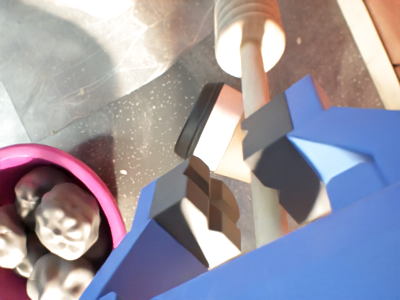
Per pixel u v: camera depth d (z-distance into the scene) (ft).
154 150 1.209
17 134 1.325
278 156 0.218
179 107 1.155
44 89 1.258
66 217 1.023
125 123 1.212
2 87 1.297
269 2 0.404
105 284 0.238
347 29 0.992
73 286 1.111
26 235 1.218
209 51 1.094
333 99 1.040
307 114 0.206
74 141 1.275
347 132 0.170
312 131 0.191
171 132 1.180
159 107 1.171
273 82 1.069
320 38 1.013
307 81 0.228
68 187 1.064
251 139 0.233
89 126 1.247
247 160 0.223
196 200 0.255
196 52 1.104
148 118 1.189
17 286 1.290
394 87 0.970
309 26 1.013
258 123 0.239
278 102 0.238
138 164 1.234
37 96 1.271
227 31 0.391
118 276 0.242
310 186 0.227
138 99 1.182
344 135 0.170
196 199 0.255
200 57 1.104
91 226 1.047
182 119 1.161
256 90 0.343
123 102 1.197
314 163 0.207
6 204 1.317
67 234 1.034
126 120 1.209
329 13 0.994
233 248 0.267
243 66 0.375
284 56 1.046
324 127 0.186
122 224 1.056
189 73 1.123
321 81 1.037
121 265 0.244
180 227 0.262
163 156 1.205
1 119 1.328
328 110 0.194
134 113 1.197
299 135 0.198
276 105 0.237
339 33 0.998
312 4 0.999
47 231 1.059
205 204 0.261
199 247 0.270
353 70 1.010
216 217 0.270
